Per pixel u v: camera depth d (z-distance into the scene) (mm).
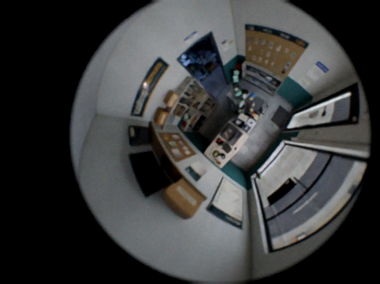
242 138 1532
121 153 339
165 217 267
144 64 402
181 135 1748
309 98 995
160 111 1056
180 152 1201
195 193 528
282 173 1951
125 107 520
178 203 346
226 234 341
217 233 331
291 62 691
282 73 1112
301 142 881
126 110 557
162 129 1301
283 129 1941
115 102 341
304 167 1629
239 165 2449
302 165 1672
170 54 566
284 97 1851
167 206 366
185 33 396
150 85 697
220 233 338
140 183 293
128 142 485
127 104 530
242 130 1534
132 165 326
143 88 626
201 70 2433
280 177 1963
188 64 2429
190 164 1144
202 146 2075
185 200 405
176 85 1134
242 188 1382
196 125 2441
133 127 590
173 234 177
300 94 1184
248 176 1996
